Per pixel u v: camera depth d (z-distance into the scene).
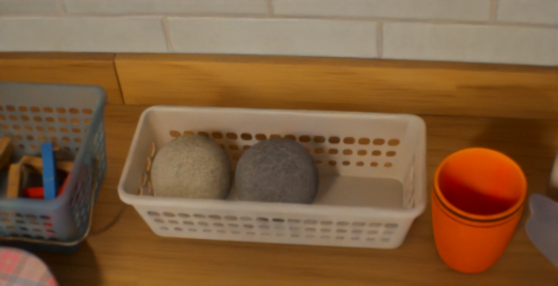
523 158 0.748
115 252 0.703
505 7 0.709
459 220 0.606
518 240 0.684
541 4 0.701
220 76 0.789
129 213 0.733
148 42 0.788
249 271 0.682
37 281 0.626
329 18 0.745
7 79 0.824
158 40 0.785
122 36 0.786
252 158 0.673
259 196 0.668
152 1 0.751
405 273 0.670
